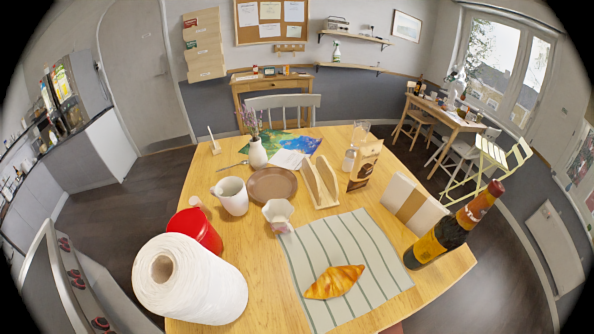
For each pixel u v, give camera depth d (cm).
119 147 144.7
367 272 32.1
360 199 47.5
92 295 25.3
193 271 15.1
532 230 68.9
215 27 111.8
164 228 111.6
